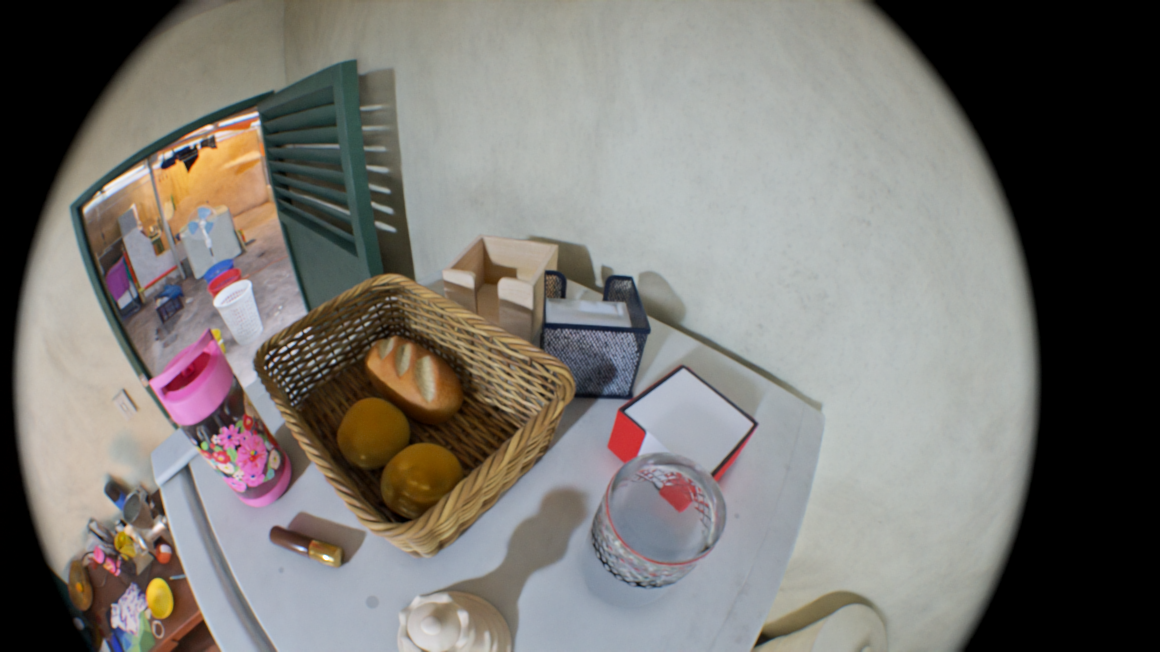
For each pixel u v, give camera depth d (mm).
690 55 304
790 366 451
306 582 252
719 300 483
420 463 289
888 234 264
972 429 239
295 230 1074
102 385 763
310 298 1401
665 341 481
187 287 3938
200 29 430
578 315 411
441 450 310
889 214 251
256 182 6037
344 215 757
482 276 540
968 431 246
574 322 402
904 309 287
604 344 358
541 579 273
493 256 518
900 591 408
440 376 356
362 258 779
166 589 794
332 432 359
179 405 192
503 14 395
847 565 504
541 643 235
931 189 187
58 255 400
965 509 262
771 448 359
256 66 740
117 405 832
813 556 563
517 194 612
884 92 166
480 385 395
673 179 429
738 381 432
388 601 252
